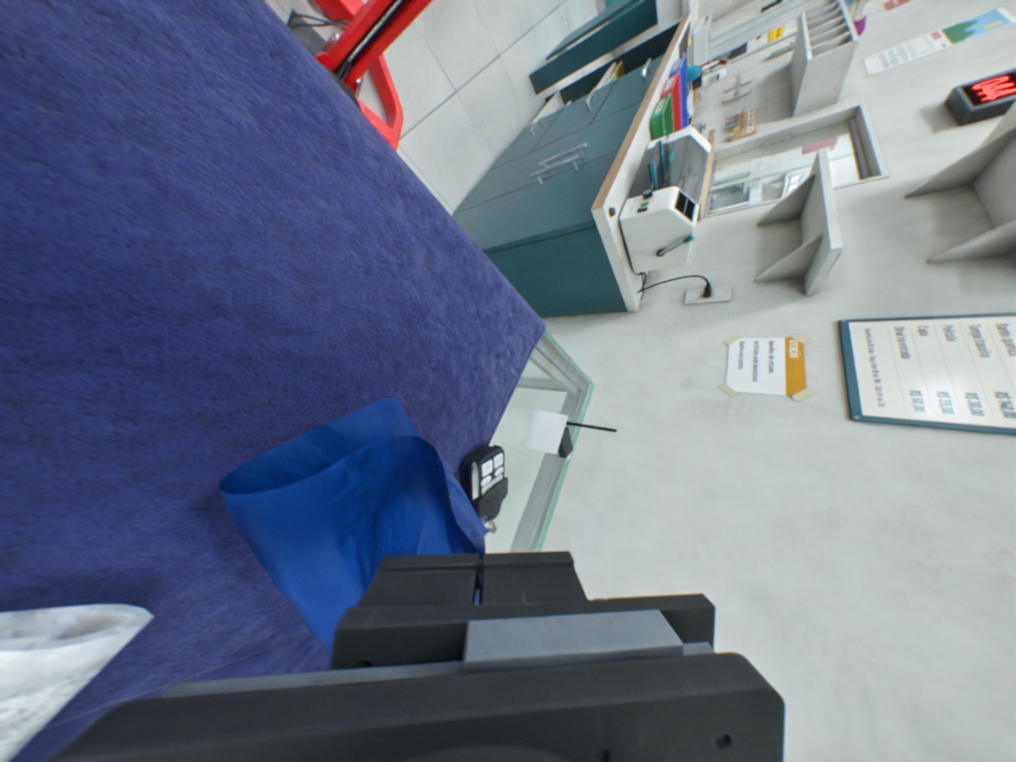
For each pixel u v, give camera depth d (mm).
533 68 1727
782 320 724
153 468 96
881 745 361
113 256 86
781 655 434
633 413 759
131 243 88
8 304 74
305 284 126
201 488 106
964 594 395
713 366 735
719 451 622
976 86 815
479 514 215
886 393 546
